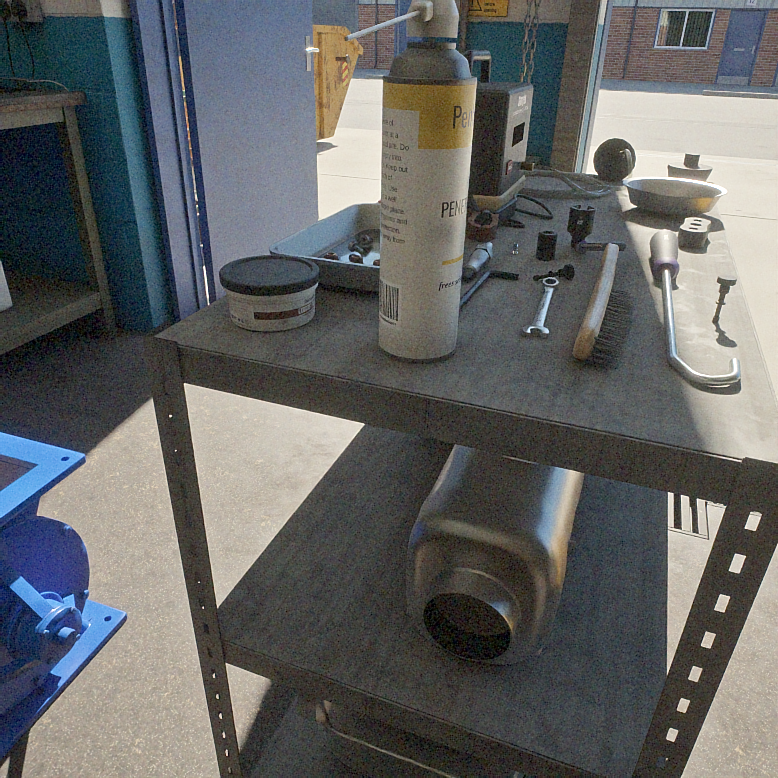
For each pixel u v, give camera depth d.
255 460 1.852
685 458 0.419
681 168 1.073
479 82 1.042
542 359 0.530
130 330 2.635
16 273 2.624
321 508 0.913
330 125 7.292
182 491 0.643
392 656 0.697
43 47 2.202
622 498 0.948
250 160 2.834
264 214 3.027
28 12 2.105
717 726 1.156
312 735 0.991
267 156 2.956
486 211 0.862
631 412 0.457
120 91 2.194
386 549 0.843
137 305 2.567
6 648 1.071
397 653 0.701
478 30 1.695
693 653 0.483
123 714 1.153
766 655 1.294
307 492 1.727
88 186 2.307
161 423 0.585
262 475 1.789
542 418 0.448
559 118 1.621
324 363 0.514
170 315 2.672
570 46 1.543
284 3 2.846
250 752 1.097
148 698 1.182
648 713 0.643
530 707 0.647
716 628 0.466
